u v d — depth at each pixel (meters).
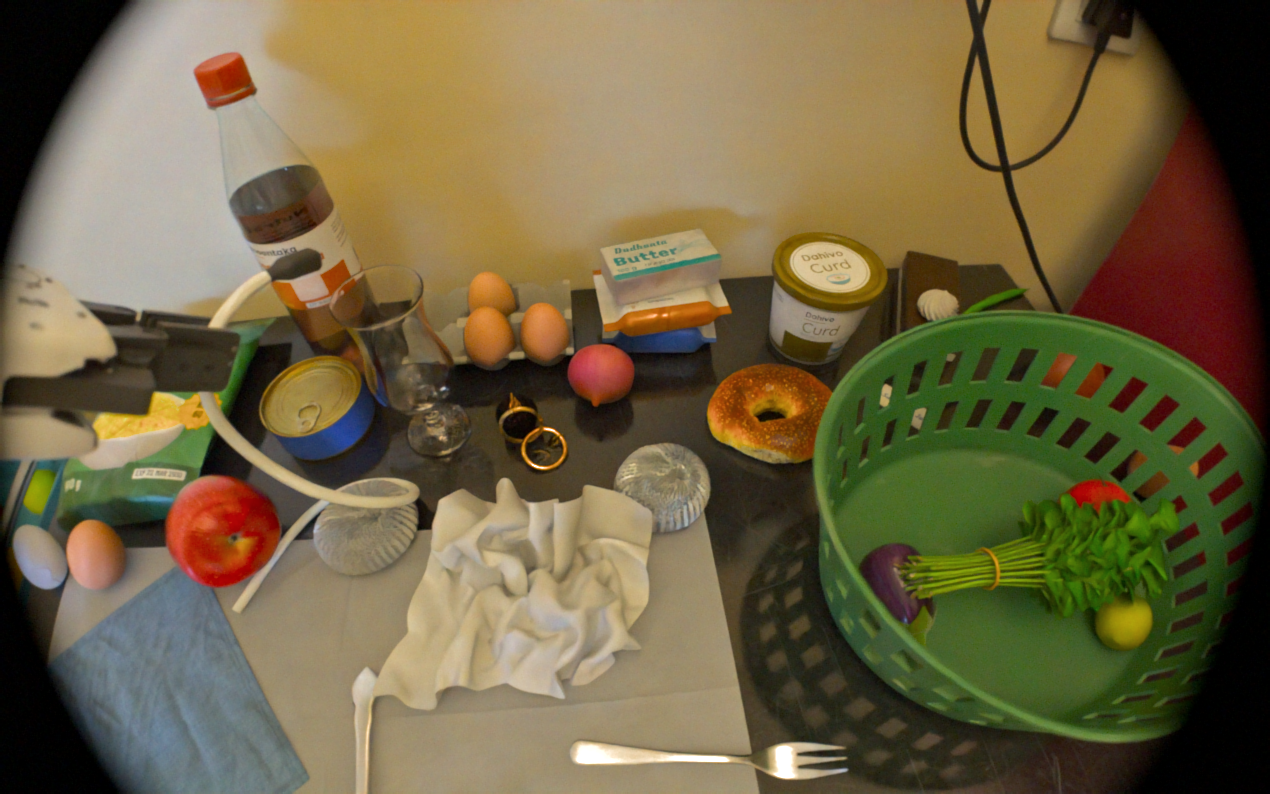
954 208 0.543
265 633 0.357
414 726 0.324
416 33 0.376
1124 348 0.354
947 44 0.413
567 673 0.341
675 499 0.380
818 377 0.497
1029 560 0.318
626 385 0.452
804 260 0.466
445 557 0.363
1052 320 0.361
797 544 0.398
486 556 0.357
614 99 0.432
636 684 0.341
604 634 0.337
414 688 0.331
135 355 0.197
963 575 0.316
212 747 0.308
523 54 0.398
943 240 0.575
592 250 0.544
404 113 0.421
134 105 0.375
